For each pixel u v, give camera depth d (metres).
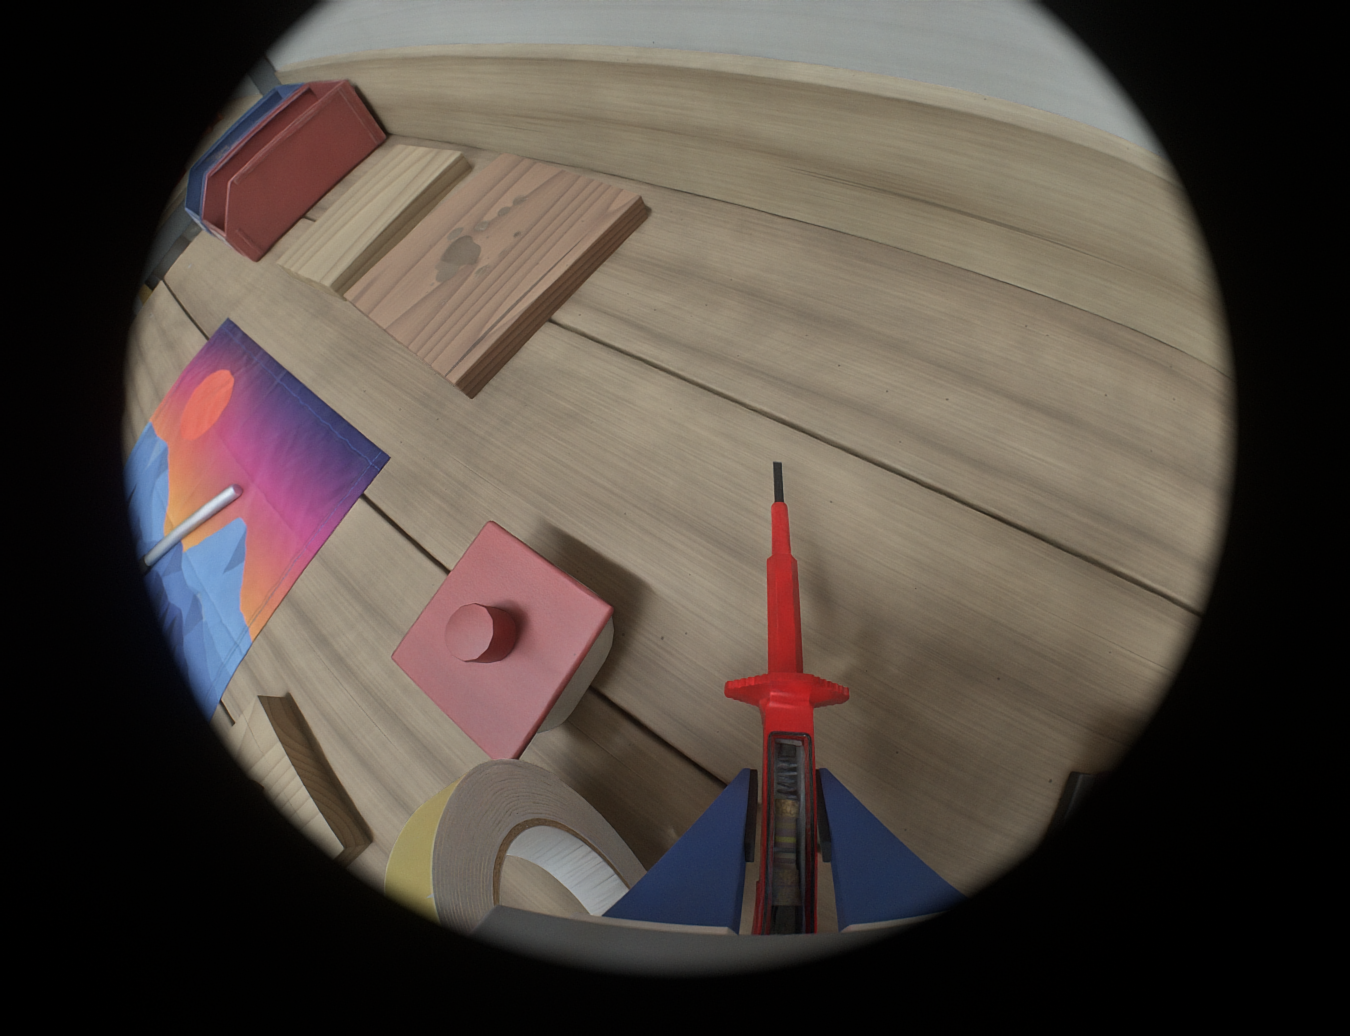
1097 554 0.182
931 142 0.211
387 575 0.239
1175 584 0.168
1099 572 0.179
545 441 0.258
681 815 0.169
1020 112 0.184
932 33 0.186
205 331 0.387
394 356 0.313
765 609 0.199
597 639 0.183
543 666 0.167
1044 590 0.181
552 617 0.175
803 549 0.208
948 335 0.242
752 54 0.242
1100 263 0.207
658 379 0.263
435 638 0.179
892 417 0.228
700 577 0.211
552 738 0.190
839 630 0.190
